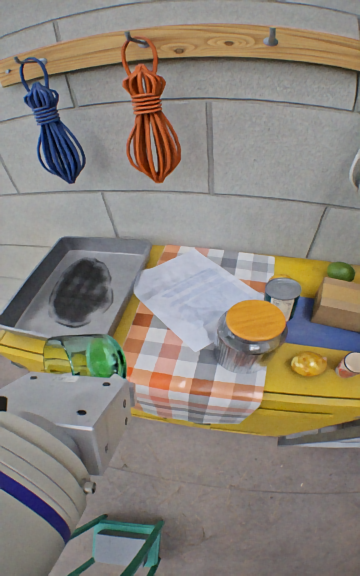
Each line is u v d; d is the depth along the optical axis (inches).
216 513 39.25
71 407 6.75
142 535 32.05
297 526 34.74
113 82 15.90
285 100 15.06
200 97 16.22
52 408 6.61
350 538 29.40
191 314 24.45
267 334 15.58
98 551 27.72
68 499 3.65
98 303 25.94
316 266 27.44
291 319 23.23
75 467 4.54
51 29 11.29
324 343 21.34
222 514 38.98
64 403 6.97
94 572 28.21
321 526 33.63
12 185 26.98
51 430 5.47
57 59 13.44
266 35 10.19
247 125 17.57
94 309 25.62
